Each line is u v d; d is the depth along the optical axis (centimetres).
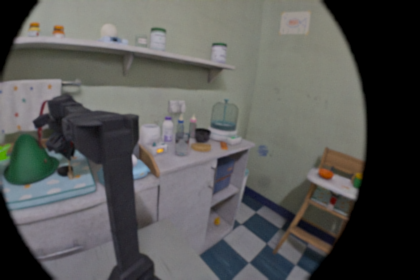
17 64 66.6
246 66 171.8
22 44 56.3
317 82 136.2
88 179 59.9
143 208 69.9
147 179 69.7
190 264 47.4
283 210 171.8
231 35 147.4
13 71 66.2
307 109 146.3
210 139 127.0
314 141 143.6
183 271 45.2
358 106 109.5
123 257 26.1
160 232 58.2
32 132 78.6
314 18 127.9
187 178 90.8
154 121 122.2
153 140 95.2
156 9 101.6
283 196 172.4
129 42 97.6
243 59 166.0
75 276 38.9
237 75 166.4
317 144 141.6
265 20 167.7
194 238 111.5
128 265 27.2
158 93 118.4
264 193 191.4
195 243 114.2
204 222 113.4
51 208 47.7
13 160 51.7
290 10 144.6
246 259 125.3
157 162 84.9
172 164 84.1
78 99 89.1
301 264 116.1
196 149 102.3
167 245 53.3
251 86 186.4
